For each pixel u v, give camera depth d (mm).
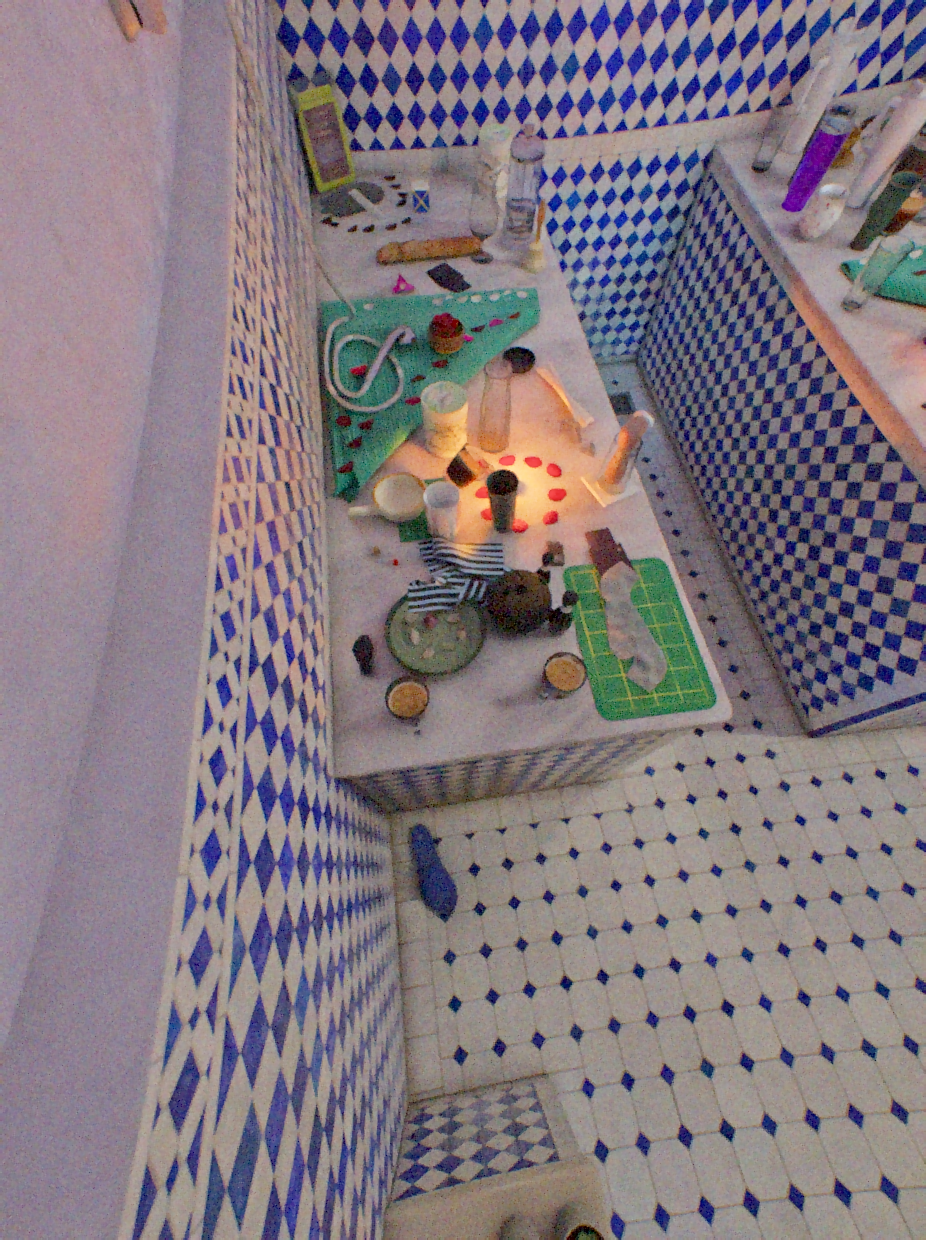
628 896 1512
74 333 416
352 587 1059
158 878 344
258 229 879
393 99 1657
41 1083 289
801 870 1555
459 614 991
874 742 1735
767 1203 1260
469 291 1524
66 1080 292
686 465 2252
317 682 844
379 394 1286
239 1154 414
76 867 328
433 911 1486
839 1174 1286
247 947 456
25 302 371
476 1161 1026
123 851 342
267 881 515
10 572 316
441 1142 1110
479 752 908
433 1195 927
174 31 811
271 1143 472
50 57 473
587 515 1154
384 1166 946
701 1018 1392
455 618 988
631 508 1165
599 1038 1367
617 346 2516
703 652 1004
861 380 1395
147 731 380
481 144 1649
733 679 1828
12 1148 278
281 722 625
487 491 1005
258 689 558
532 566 1090
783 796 1649
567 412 1303
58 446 374
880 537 1390
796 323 1591
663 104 1778
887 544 1374
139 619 414
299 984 579
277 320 918
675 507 2181
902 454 1313
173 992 340
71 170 462
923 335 1430
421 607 1000
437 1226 898
